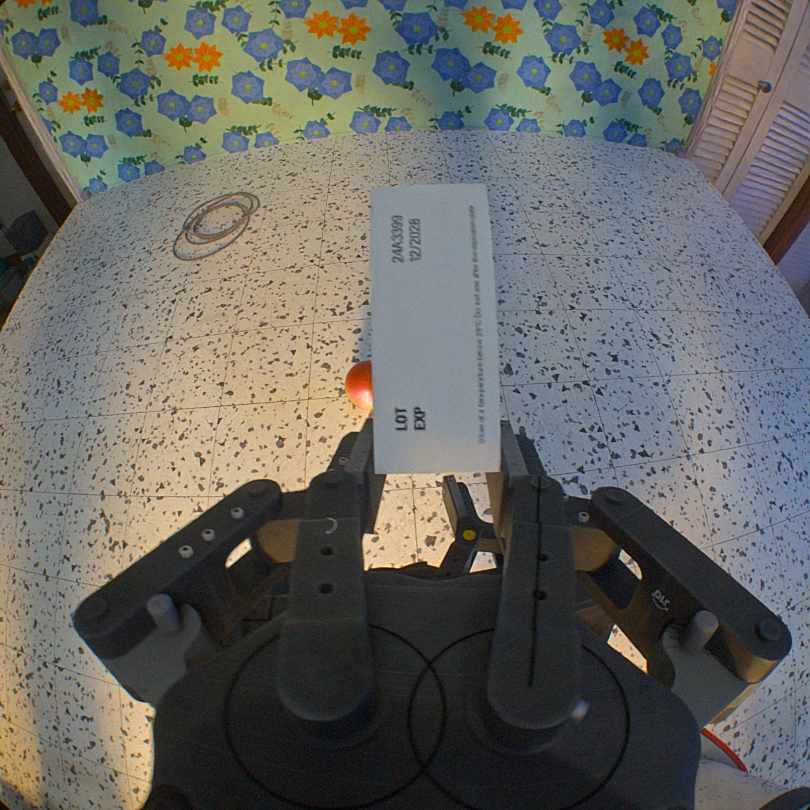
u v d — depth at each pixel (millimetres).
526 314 427
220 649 89
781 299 453
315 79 538
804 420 355
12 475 342
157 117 535
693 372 389
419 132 644
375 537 320
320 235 498
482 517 326
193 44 432
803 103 534
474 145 617
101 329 441
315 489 94
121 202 599
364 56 509
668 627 59
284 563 96
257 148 644
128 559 306
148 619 58
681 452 346
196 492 339
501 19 450
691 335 414
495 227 500
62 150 521
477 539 209
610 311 430
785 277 1170
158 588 61
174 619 59
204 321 435
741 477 329
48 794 168
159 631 60
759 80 533
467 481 341
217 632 75
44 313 468
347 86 557
